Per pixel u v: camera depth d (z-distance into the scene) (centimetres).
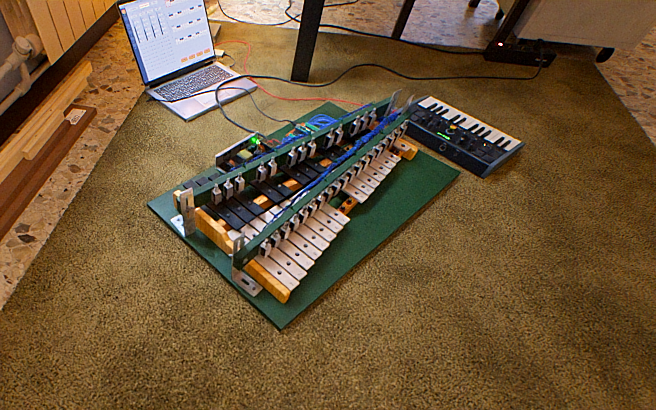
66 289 68.2
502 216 81.1
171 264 72.2
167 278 70.3
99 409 56.2
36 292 67.9
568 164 91.8
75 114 100.0
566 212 82.0
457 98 108.9
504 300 68.4
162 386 58.3
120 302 67.0
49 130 90.3
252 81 112.5
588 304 68.1
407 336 64.0
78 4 98.7
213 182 69.0
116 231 76.9
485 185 86.9
